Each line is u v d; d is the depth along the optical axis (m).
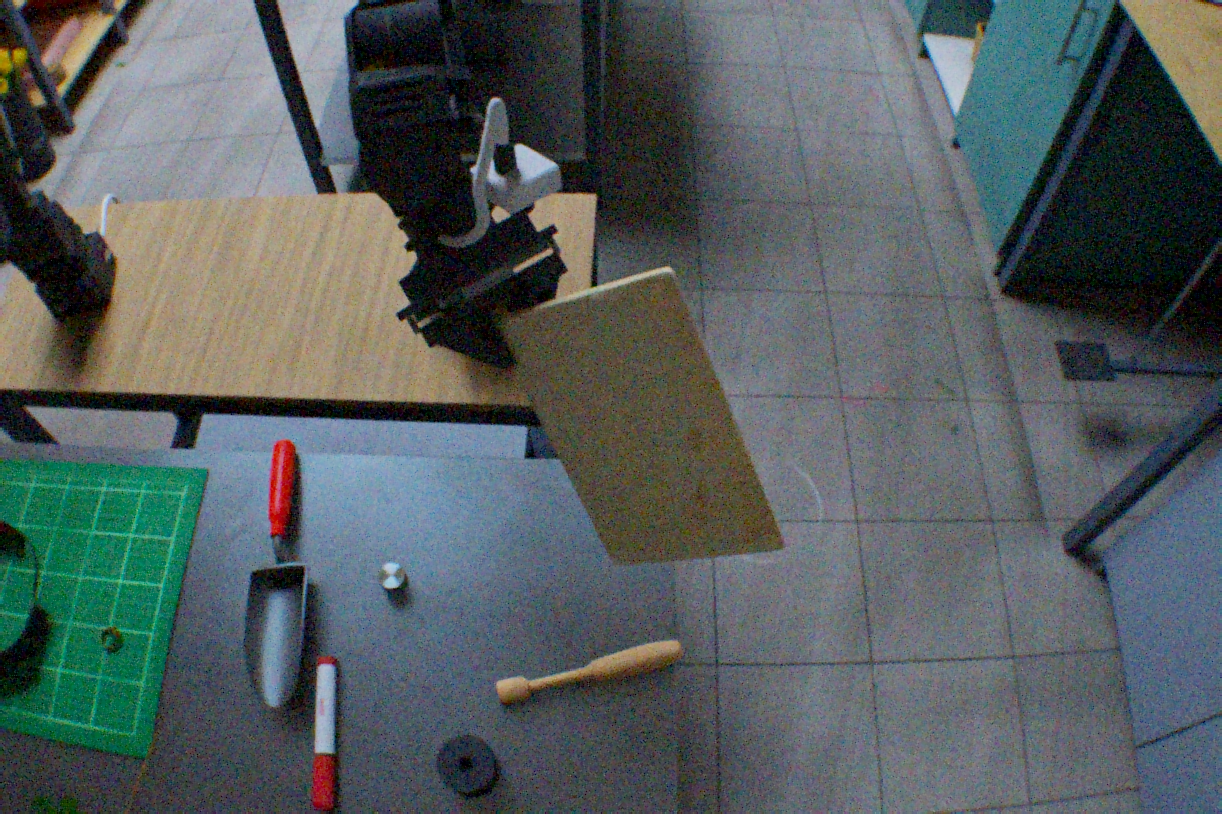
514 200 0.448
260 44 2.667
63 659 0.728
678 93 2.447
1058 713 1.513
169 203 1.204
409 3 0.528
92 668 0.725
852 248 2.125
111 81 2.629
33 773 0.670
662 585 0.770
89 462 0.844
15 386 1.039
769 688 1.572
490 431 1.581
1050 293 2.050
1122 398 1.884
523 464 0.836
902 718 1.530
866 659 1.594
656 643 0.724
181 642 0.744
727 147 2.321
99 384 1.036
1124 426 1.844
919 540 1.717
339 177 2.295
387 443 1.571
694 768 1.499
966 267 2.093
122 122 2.495
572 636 0.747
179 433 1.707
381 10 0.524
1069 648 1.581
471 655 0.739
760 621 1.641
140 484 0.827
